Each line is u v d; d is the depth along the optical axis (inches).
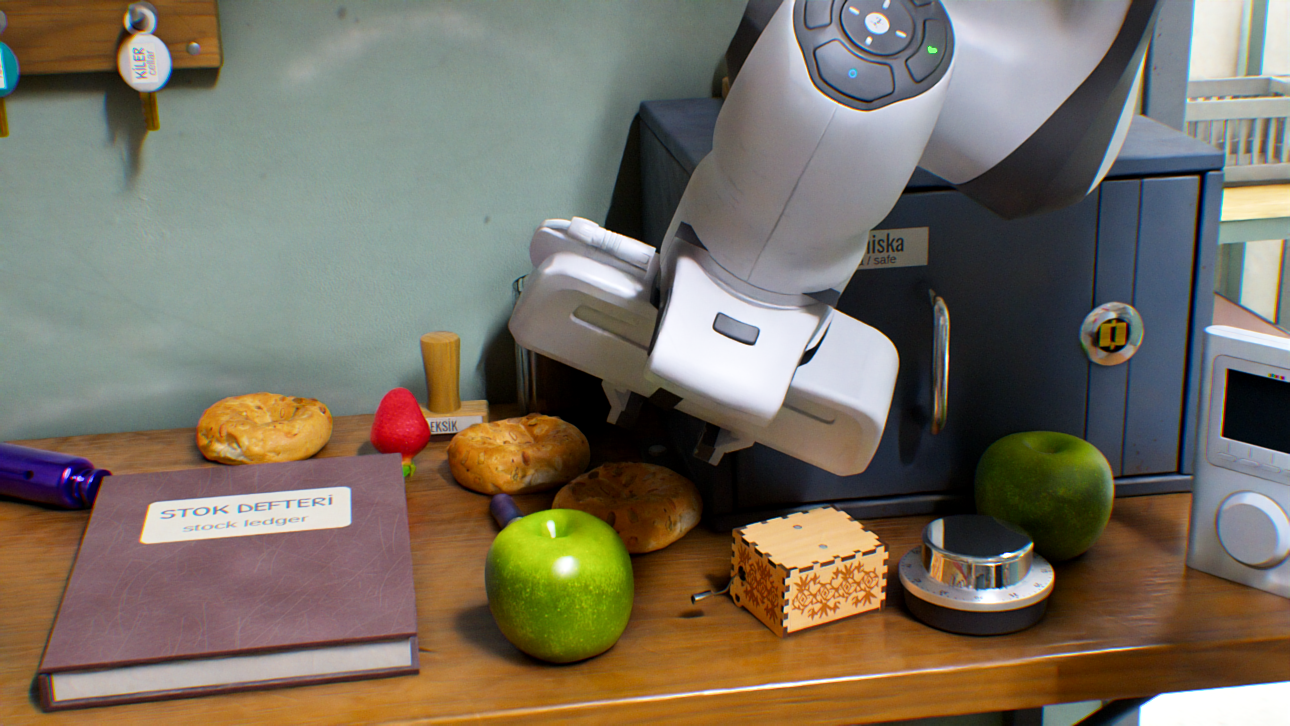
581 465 44.32
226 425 45.76
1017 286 40.61
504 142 47.97
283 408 47.42
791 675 34.86
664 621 37.14
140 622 35.60
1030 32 31.62
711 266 32.07
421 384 49.70
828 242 30.89
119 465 46.15
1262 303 131.26
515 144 48.03
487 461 43.40
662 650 35.94
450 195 48.18
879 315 40.28
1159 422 42.29
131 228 47.08
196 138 46.63
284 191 47.42
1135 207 40.48
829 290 32.20
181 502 41.35
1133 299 41.21
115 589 37.06
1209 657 35.94
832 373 34.96
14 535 42.10
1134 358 41.66
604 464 42.43
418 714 33.75
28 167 46.19
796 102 28.76
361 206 47.88
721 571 39.37
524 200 48.55
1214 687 36.19
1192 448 42.60
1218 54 124.70
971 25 31.52
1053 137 31.52
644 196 48.01
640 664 35.41
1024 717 54.94
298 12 46.07
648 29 47.66
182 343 48.25
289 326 48.58
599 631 34.89
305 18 46.14
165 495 41.76
